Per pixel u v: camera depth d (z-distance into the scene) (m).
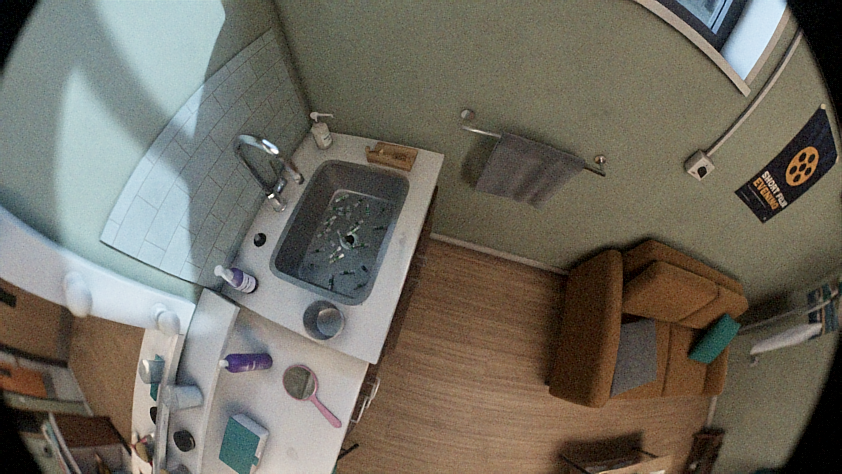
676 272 0.708
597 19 0.313
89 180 0.194
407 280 0.874
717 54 0.163
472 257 1.599
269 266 0.687
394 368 1.327
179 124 0.375
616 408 1.116
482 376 1.299
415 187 0.793
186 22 0.262
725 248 0.618
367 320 0.631
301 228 0.800
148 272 0.380
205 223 0.544
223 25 0.358
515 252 1.490
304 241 0.834
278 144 0.761
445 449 1.115
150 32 0.196
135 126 0.269
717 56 0.166
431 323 1.435
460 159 0.920
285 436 0.546
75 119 0.123
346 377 0.637
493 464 1.053
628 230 0.900
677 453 0.762
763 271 0.488
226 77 0.448
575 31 0.367
